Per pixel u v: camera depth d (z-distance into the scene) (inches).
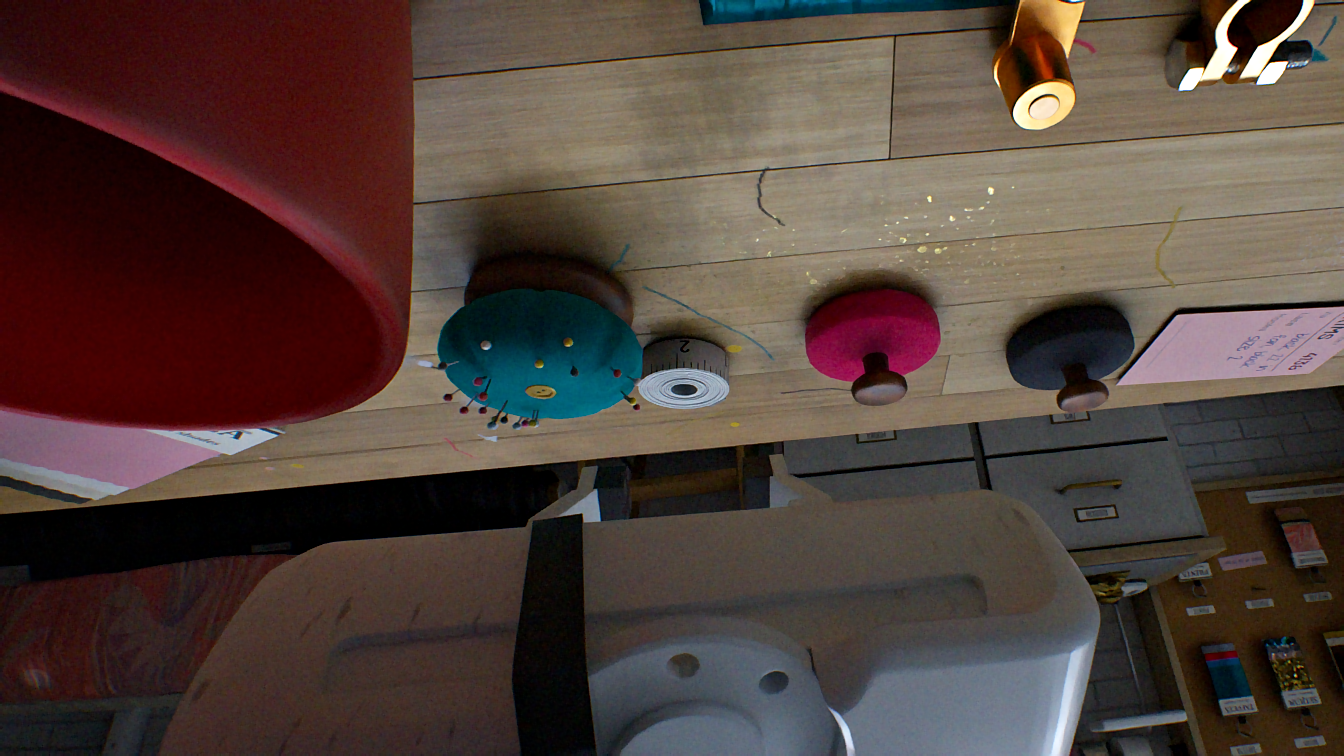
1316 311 13.58
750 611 6.28
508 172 8.60
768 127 8.39
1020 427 61.75
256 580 60.30
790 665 5.38
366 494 64.60
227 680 5.15
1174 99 8.58
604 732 5.24
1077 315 12.58
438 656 5.61
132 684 57.85
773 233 10.13
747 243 10.27
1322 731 65.56
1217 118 8.92
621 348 9.93
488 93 7.57
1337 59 8.25
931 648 5.30
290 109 4.04
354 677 5.37
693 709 5.24
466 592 6.19
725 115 8.17
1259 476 77.89
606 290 10.29
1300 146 9.52
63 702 63.43
